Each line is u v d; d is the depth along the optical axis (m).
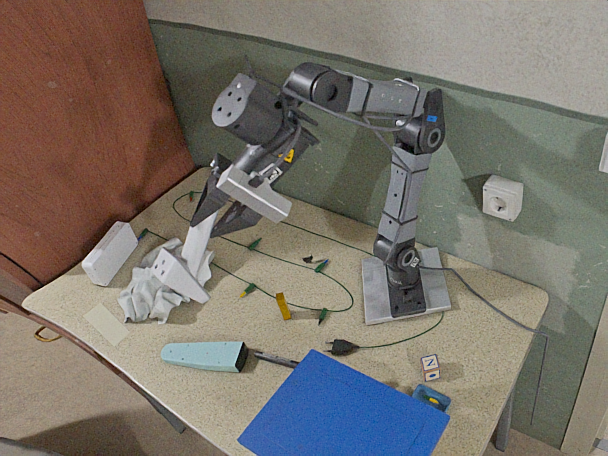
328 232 1.222
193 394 0.868
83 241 1.148
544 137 0.867
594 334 1.123
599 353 1.149
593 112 0.797
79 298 1.020
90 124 1.089
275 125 0.613
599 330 1.101
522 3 0.743
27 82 0.955
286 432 0.726
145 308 0.993
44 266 1.075
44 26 0.954
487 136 0.922
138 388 1.423
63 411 1.532
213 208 0.635
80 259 1.151
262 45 1.045
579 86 0.781
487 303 1.052
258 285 1.085
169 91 1.319
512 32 0.778
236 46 1.084
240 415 0.845
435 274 1.101
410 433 0.735
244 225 0.661
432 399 0.877
